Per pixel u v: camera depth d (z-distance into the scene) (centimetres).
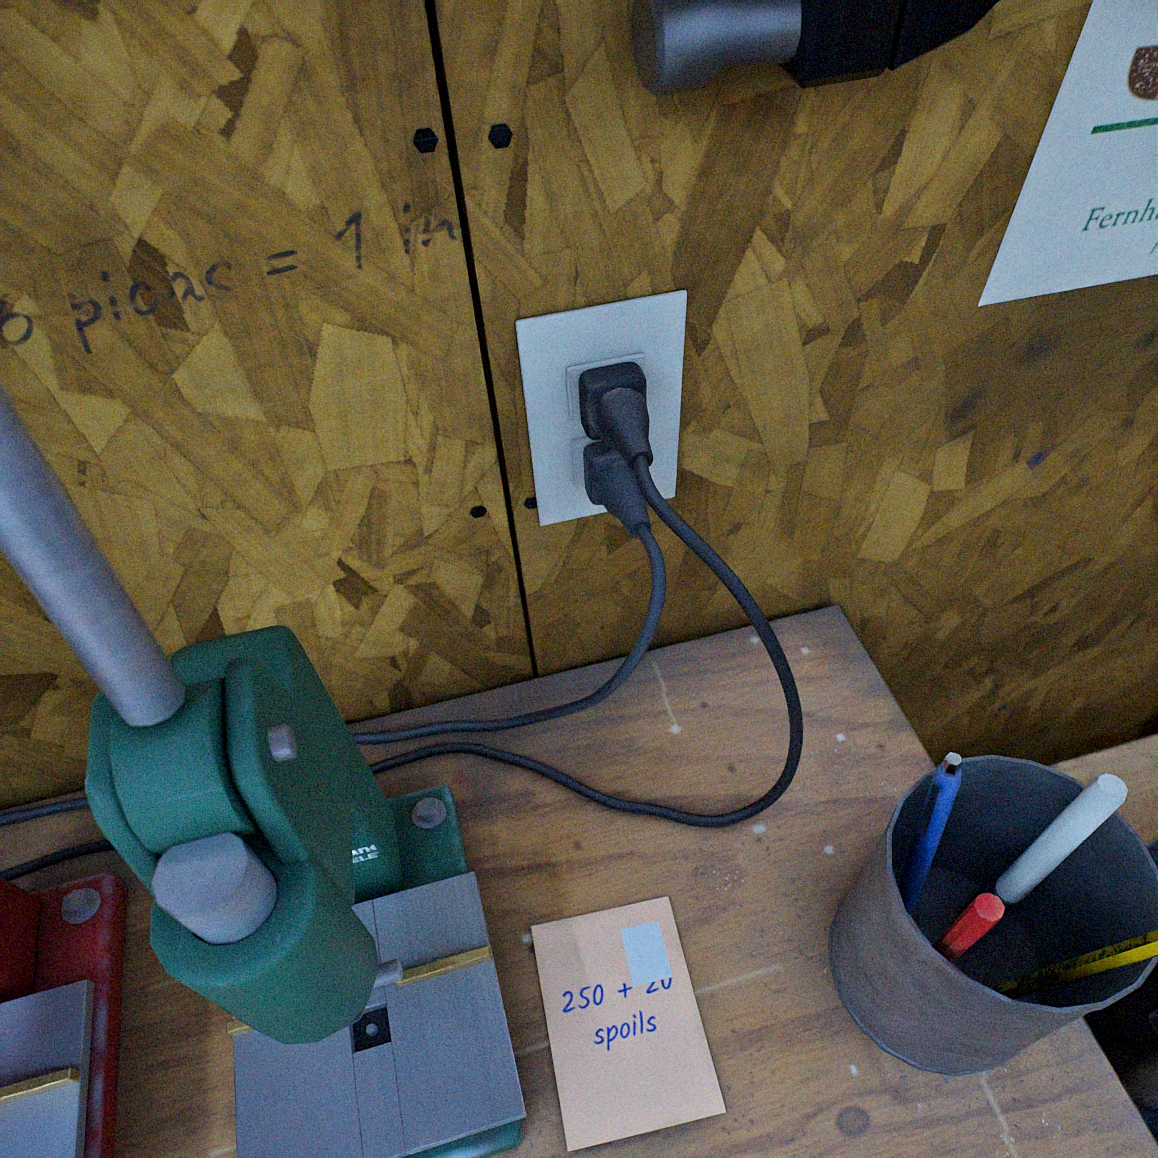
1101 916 35.6
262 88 25.2
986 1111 37.7
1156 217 38.2
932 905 42.8
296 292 30.2
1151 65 32.5
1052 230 37.2
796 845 45.2
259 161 26.7
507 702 50.9
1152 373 46.8
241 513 37.0
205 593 39.9
